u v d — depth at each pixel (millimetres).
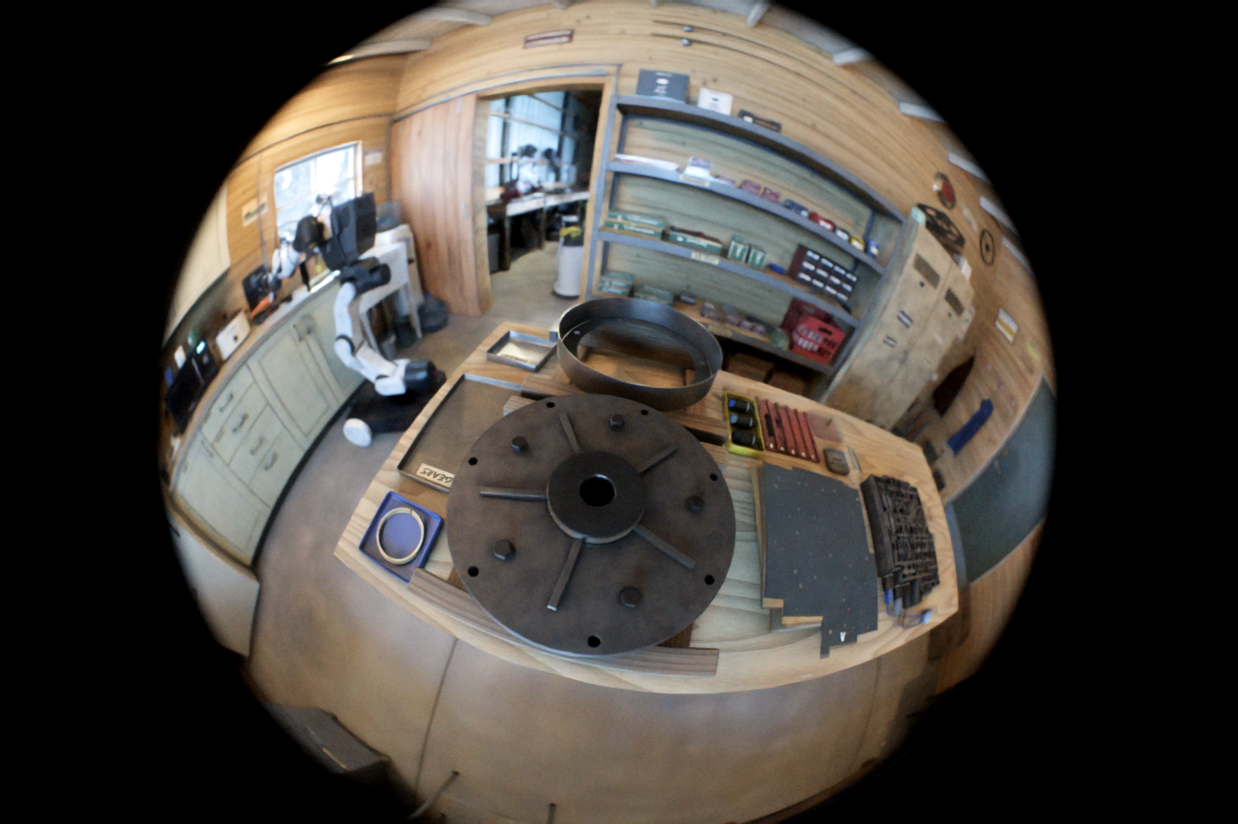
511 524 210
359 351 1146
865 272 1222
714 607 301
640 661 183
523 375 553
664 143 1138
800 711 586
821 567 300
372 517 310
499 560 187
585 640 157
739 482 441
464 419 456
